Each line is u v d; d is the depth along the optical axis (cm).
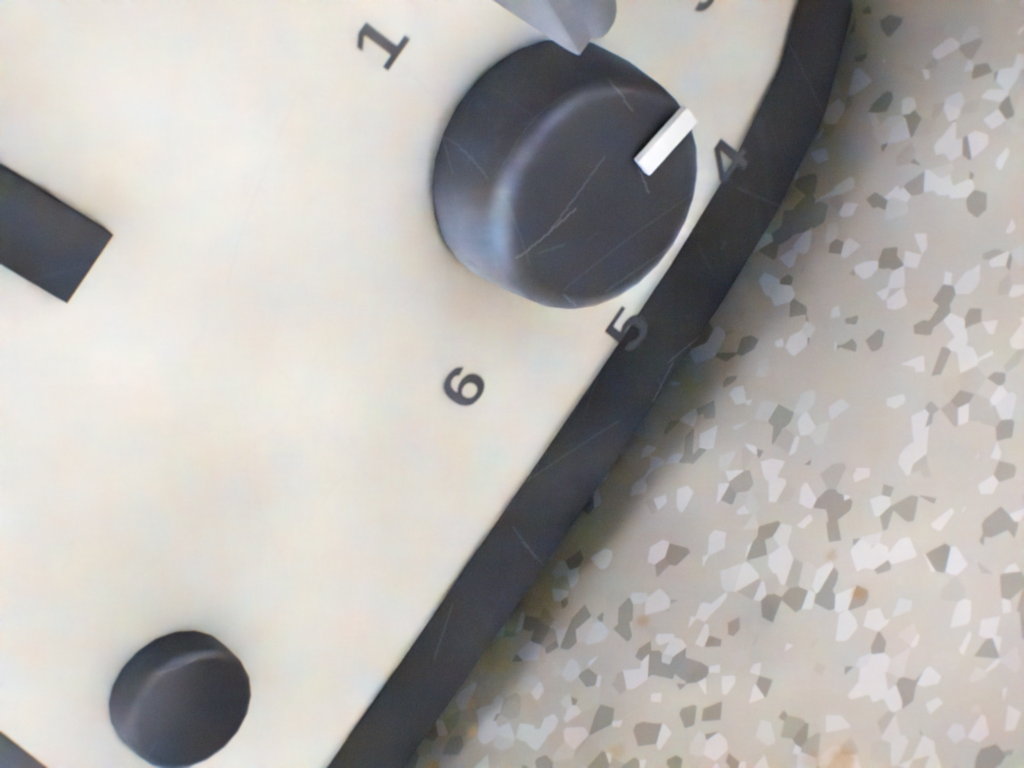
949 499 23.8
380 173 22.7
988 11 26.1
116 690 23.3
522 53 22.8
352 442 23.7
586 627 26.0
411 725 25.6
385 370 23.6
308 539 23.9
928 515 23.9
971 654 22.9
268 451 23.2
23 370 21.5
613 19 11.8
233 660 23.5
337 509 23.9
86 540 22.5
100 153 21.1
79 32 20.6
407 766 26.8
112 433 22.2
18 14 20.2
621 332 24.9
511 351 24.3
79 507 22.3
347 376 23.4
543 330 24.4
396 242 23.1
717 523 25.5
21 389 21.6
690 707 24.7
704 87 24.6
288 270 22.6
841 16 26.1
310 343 23.0
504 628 26.7
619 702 25.3
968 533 23.5
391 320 23.4
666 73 24.3
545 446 25.0
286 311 22.7
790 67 25.3
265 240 22.3
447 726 26.6
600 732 25.3
